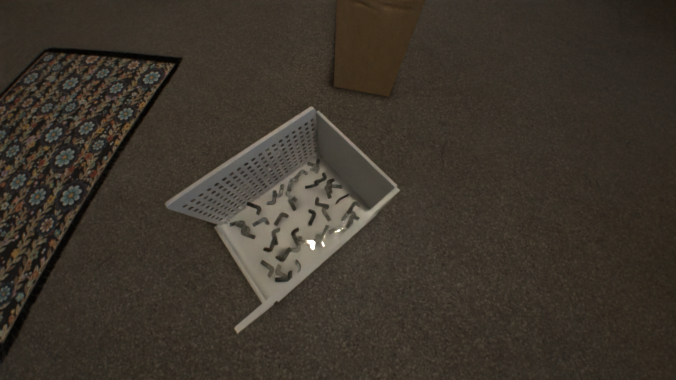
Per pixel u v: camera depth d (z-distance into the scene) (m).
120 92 0.839
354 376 0.486
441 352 0.503
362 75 0.754
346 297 0.551
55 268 0.576
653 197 0.654
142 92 0.837
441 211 0.640
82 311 0.534
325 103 0.806
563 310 0.533
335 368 0.492
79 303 0.542
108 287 0.558
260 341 0.513
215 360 0.497
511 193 0.662
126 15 1.065
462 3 1.081
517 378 0.479
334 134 0.501
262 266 0.574
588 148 0.728
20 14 1.120
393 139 0.741
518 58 0.912
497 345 0.506
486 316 0.531
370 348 0.507
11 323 0.517
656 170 0.694
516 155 0.716
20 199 0.658
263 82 0.851
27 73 0.904
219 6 1.075
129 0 1.125
